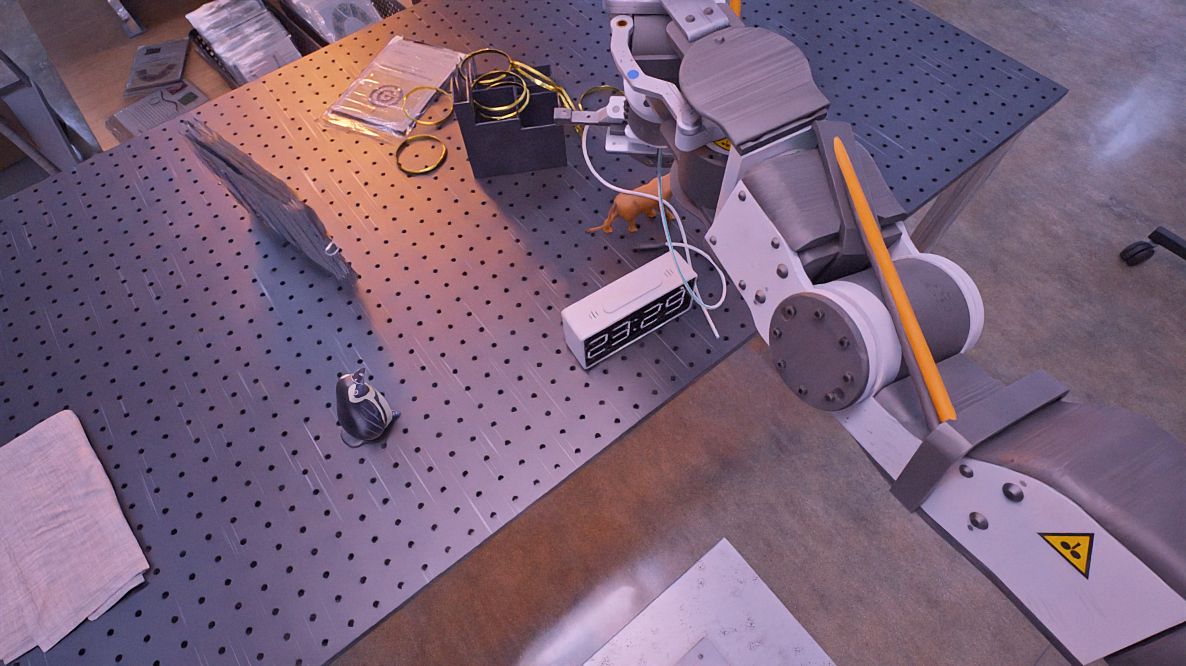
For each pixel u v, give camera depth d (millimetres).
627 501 1369
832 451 1403
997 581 233
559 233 721
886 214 288
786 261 276
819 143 289
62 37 1477
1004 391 241
